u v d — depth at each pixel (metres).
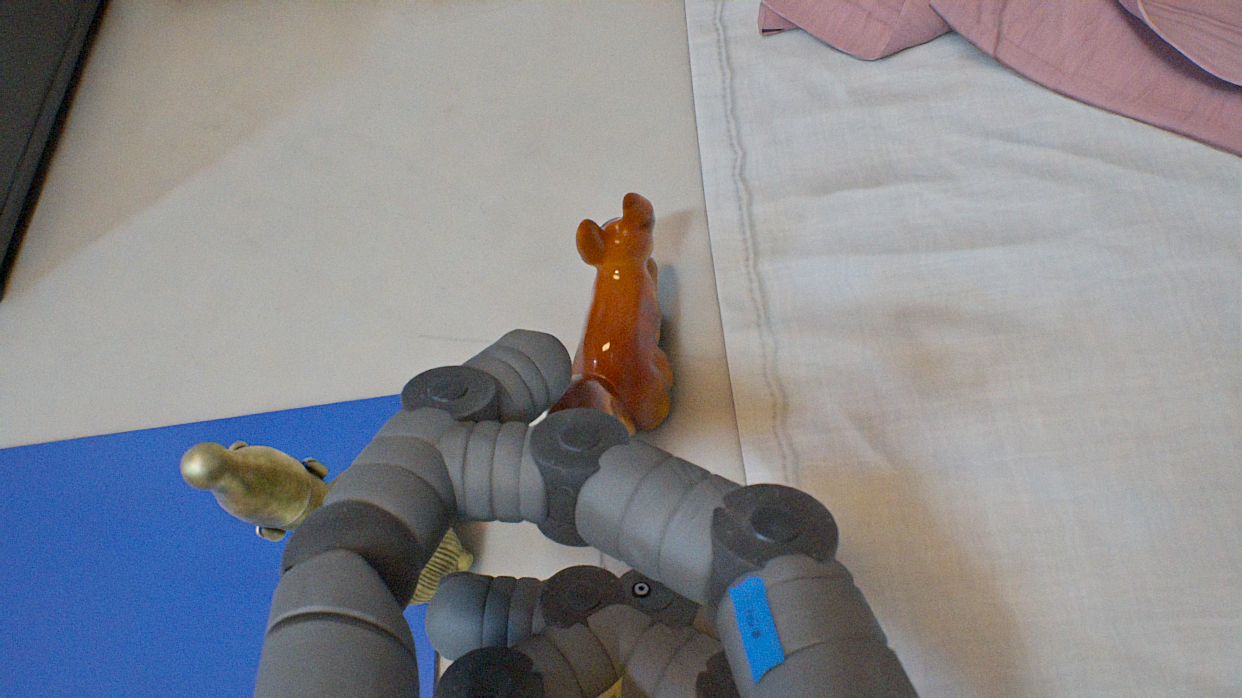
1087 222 0.220
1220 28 0.225
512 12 0.304
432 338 0.253
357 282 0.268
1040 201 0.226
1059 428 0.200
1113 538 0.188
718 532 0.115
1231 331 0.200
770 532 0.114
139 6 0.359
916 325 0.219
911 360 0.215
